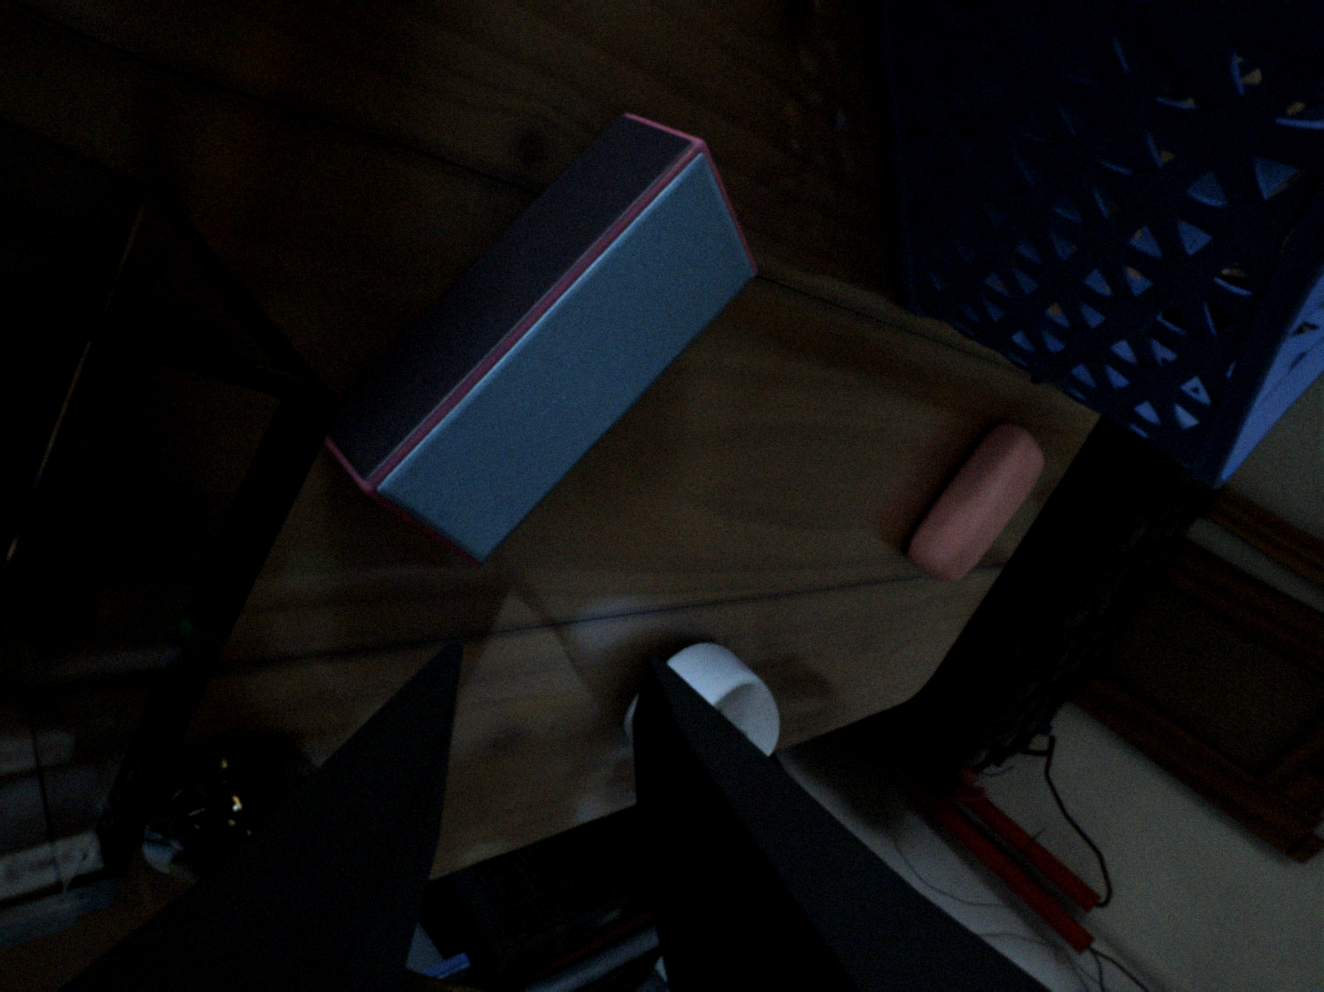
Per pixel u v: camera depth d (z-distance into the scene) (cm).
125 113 11.4
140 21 11.0
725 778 6.6
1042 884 195.7
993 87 23.4
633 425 22.4
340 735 21.7
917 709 150.3
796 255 22.9
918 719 150.2
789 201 21.5
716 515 27.7
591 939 96.7
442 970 80.6
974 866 192.9
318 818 5.2
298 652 19.2
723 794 6.3
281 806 5.3
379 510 18.5
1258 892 165.3
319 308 15.0
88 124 11.2
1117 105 15.9
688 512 26.5
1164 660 176.1
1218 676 168.3
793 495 30.4
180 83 11.7
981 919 175.8
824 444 29.7
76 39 10.7
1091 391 22.9
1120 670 182.7
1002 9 16.5
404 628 21.1
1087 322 21.3
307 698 20.2
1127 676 181.6
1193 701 171.6
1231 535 168.9
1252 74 36.3
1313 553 155.8
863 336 27.4
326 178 13.8
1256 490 165.6
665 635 30.0
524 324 14.9
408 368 15.7
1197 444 20.7
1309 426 159.4
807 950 5.0
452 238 16.0
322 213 14.1
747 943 5.8
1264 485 164.6
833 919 5.1
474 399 15.0
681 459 24.7
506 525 17.4
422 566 20.3
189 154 12.3
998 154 19.5
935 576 39.9
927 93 20.0
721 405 24.5
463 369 14.9
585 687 28.4
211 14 11.4
